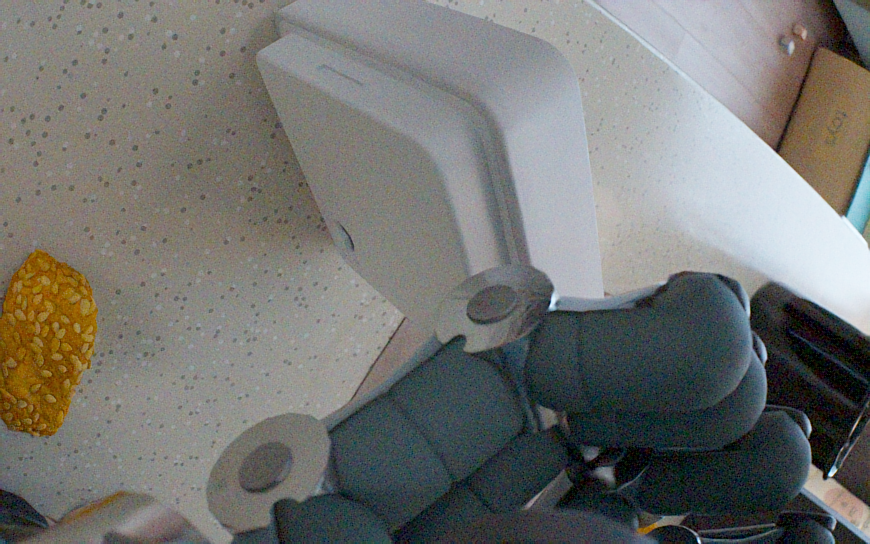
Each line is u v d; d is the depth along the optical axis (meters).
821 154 2.186
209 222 0.154
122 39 0.121
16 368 0.119
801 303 0.369
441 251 0.115
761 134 2.209
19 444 0.143
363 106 0.107
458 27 0.109
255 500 0.074
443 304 0.091
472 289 0.091
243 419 0.187
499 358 0.082
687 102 0.249
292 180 0.162
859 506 0.976
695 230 0.298
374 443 0.078
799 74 2.229
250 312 0.172
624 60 0.216
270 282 0.172
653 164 0.253
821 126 2.190
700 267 0.318
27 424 0.126
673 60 1.704
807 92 2.234
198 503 0.190
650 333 0.075
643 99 0.231
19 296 0.118
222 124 0.145
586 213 0.116
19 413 0.123
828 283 0.495
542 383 0.082
